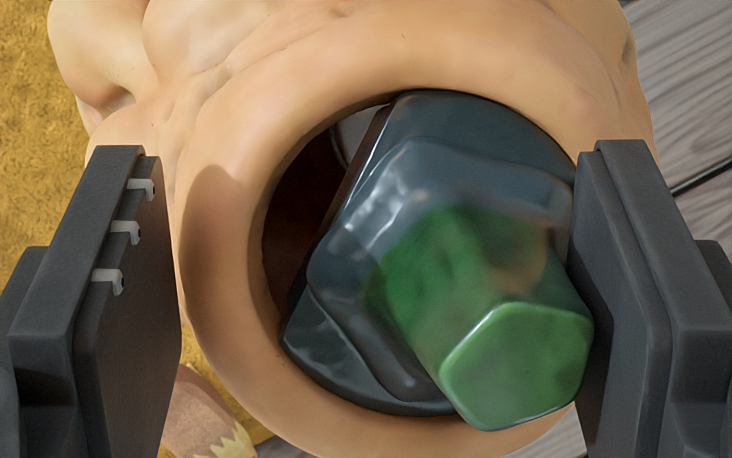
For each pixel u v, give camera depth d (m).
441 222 0.127
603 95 0.138
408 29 0.132
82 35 0.188
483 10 0.137
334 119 0.137
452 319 0.112
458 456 0.146
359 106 0.136
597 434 0.121
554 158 0.139
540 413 0.116
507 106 0.137
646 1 0.485
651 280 0.104
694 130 0.488
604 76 0.142
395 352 0.138
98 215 0.114
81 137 0.464
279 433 0.145
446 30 0.132
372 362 0.141
